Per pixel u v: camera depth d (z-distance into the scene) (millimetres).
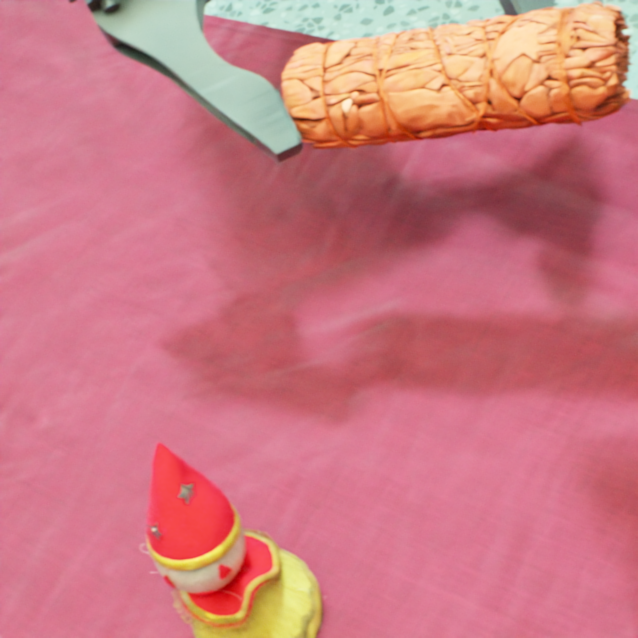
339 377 535
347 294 560
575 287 527
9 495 549
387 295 554
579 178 561
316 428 523
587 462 478
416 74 419
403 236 571
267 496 511
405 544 480
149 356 573
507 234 554
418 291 550
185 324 578
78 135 679
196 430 540
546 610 449
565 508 470
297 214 598
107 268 613
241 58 678
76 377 578
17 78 725
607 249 534
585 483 474
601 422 487
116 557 514
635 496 465
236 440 531
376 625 464
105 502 532
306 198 602
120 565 512
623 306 515
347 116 432
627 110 577
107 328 590
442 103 419
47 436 562
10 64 735
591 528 462
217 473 524
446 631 455
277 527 501
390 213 581
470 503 483
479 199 571
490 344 523
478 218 564
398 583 472
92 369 578
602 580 450
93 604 504
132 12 428
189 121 660
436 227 568
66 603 508
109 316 594
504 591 458
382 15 1831
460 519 480
